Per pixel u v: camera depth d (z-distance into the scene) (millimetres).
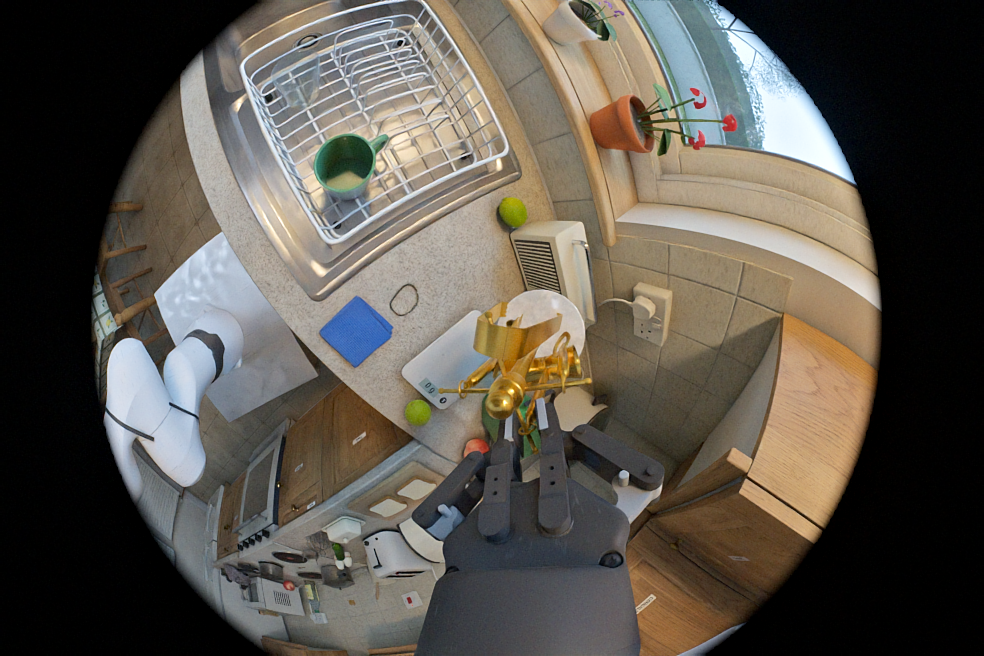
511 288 543
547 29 165
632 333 559
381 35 165
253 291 357
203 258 248
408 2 131
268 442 894
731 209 245
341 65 181
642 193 412
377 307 400
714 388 373
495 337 137
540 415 144
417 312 446
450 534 79
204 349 218
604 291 563
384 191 336
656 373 552
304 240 295
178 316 224
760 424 126
